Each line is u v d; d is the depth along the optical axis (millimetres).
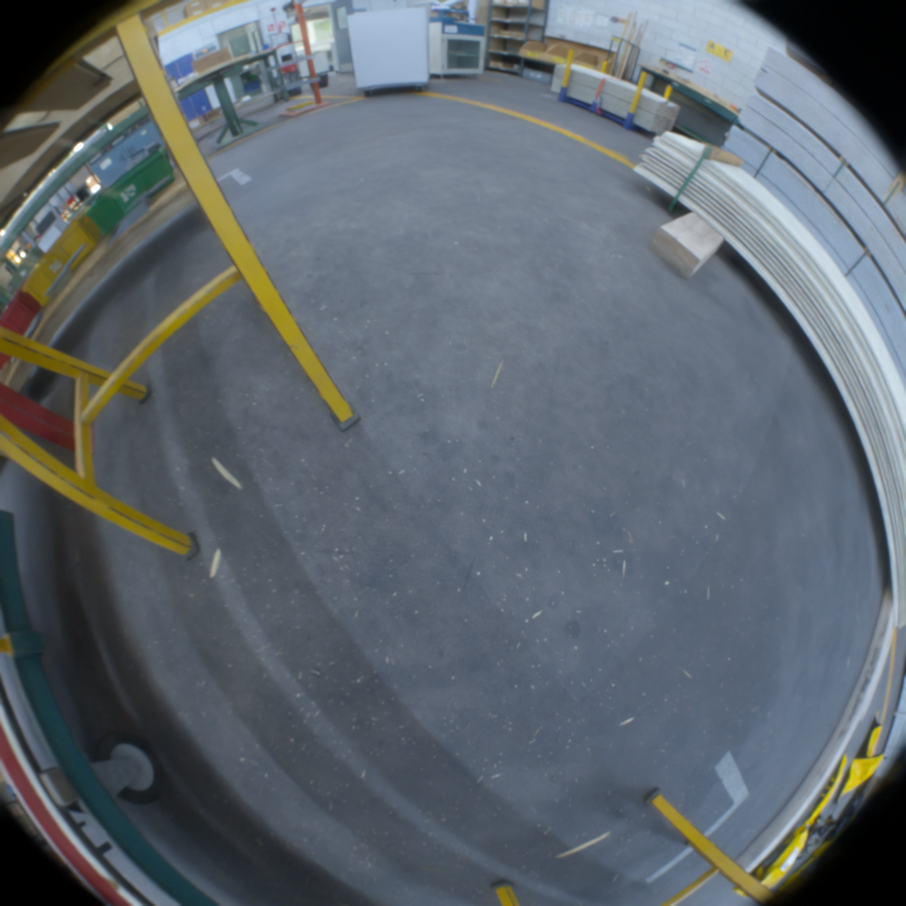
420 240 703
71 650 378
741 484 510
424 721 408
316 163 926
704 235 662
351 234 721
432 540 497
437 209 753
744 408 567
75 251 483
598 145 1079
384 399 568
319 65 3319
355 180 837
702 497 506
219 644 438
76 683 345
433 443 543
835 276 383
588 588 468
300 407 566
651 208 837
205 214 204
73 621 408
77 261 520
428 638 452
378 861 284
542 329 613
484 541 496
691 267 650
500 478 524
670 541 484
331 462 535
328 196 805
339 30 1817
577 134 1127
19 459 157
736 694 365
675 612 444
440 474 527
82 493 261
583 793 339
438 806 347
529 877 248
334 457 538
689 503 503
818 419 565
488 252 687
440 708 416
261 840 277
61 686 322
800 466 518
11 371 411
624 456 533
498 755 384
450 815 339
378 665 439
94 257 517
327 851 287
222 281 368
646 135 1431
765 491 503
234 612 457
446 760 383
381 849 300
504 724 403
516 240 706
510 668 434
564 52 1600
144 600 451
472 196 780
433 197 777
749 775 250
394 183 816
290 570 482
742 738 313
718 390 579
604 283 664
